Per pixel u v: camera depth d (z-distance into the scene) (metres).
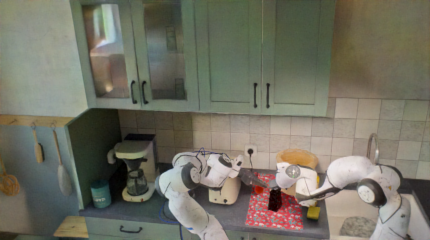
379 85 2.206
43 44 2.508
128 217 2.125
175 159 1.674
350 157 1.561
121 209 2.180
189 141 2.572
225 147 2.537
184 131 2.550
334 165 1.605
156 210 2.160
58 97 2.642
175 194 1.576
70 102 2.639
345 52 2.171
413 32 2.065
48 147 2.823
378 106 2.245
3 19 2.493
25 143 2.849
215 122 2.481
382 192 1.409
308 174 1.770
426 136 2.259
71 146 2.038
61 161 2.786
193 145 2.577
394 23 2.066
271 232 1.983
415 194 2.224
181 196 1.562
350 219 2.255
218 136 2.516
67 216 2.881
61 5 2.382
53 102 2.665
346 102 2.270
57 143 2.725
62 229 2.739
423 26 2.045
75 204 2.986
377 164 1.552
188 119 2.509
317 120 2.347
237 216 2.084
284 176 1.763
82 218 2.851
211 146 2.558
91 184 2.193
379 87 2.210
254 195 2.263
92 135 2.258
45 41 2.497
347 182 1.579
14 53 2.574
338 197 2.359
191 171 1.557
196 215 1.577
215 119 2.473
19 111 2.749
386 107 2.237
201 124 2.506
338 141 2.373
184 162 1.650
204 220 1.606
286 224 2.005
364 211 2.362
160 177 1.625
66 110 2.671
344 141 2.366
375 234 1.522
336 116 2.314
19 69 2.615
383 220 1.464
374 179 1.437
